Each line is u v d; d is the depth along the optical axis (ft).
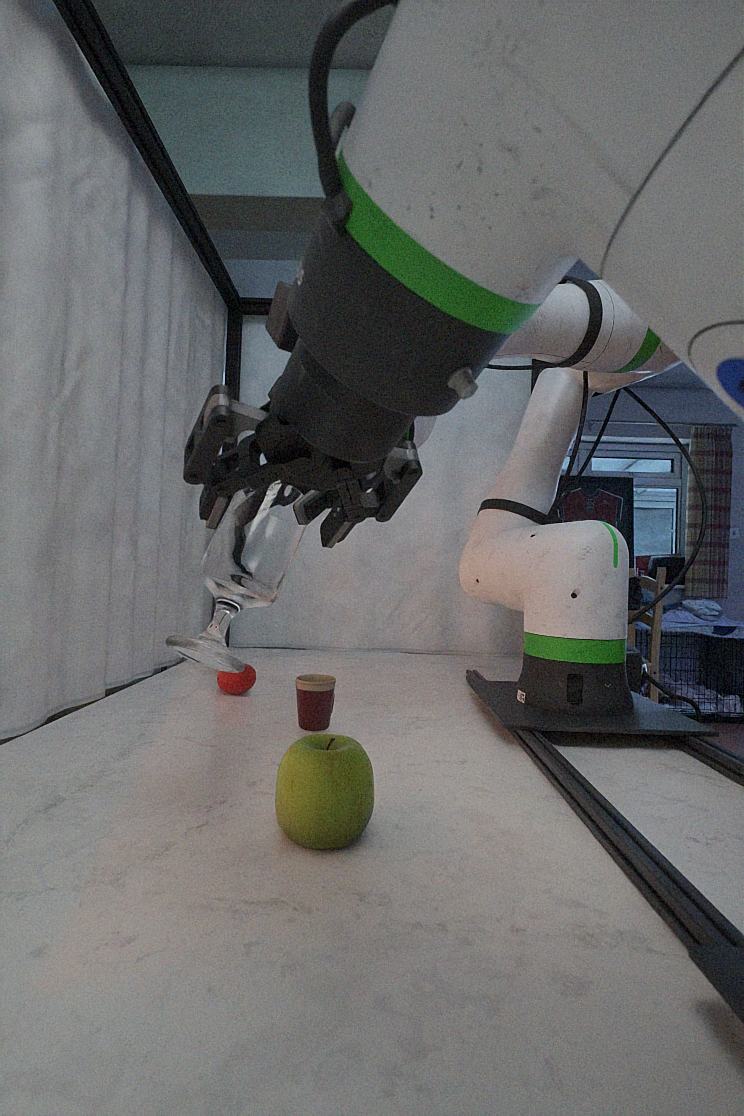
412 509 4.286
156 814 1.335
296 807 1.160
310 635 4.247
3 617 1.858
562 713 2.150
